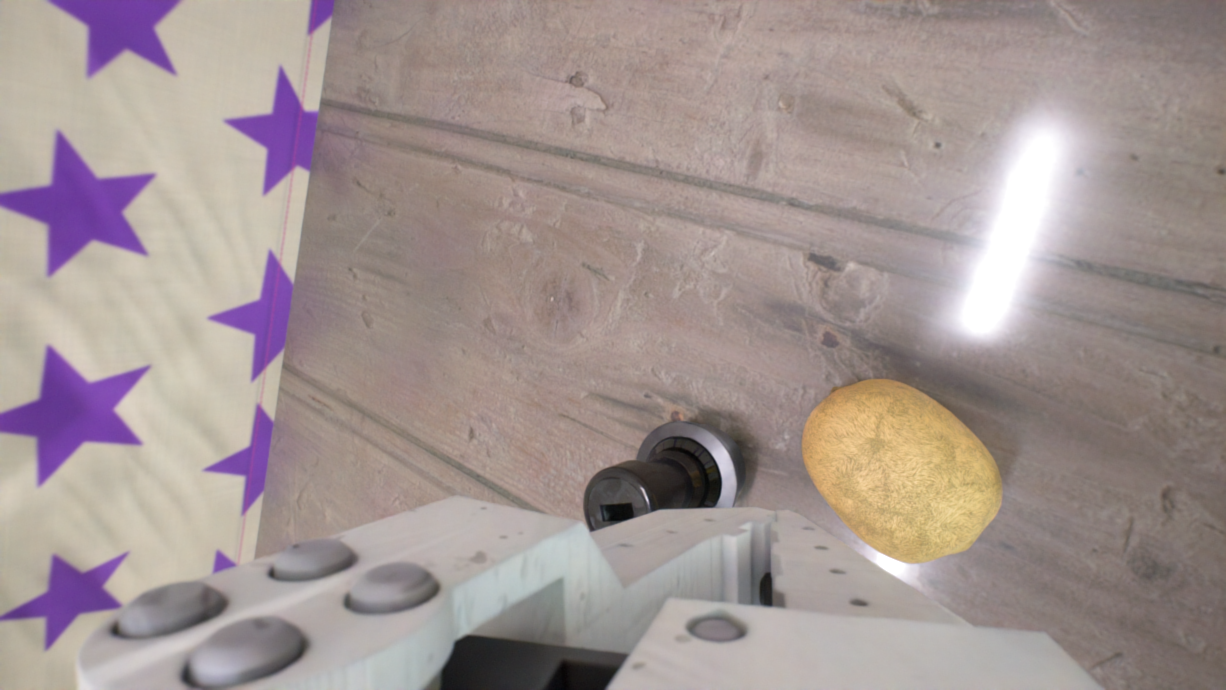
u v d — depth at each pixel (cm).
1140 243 16.1
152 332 30.1
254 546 38.4
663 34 22.8
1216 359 15.5
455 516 6.2
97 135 26.2
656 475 18.0
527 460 27.0
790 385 20.9
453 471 29.3
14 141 24.2
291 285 35.1
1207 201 15.4
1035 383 17.4
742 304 21.7
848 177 19.7
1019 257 17.5
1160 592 16.2
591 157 24.6
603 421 24.9
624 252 24.0
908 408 15.7
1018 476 17.7
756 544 9.9
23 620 29.5
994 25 17.5
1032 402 17.5
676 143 22.7
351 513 33.4
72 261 26.8
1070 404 17.0
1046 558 17.5
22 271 25.6
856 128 19.5
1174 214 15.7
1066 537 17.2
